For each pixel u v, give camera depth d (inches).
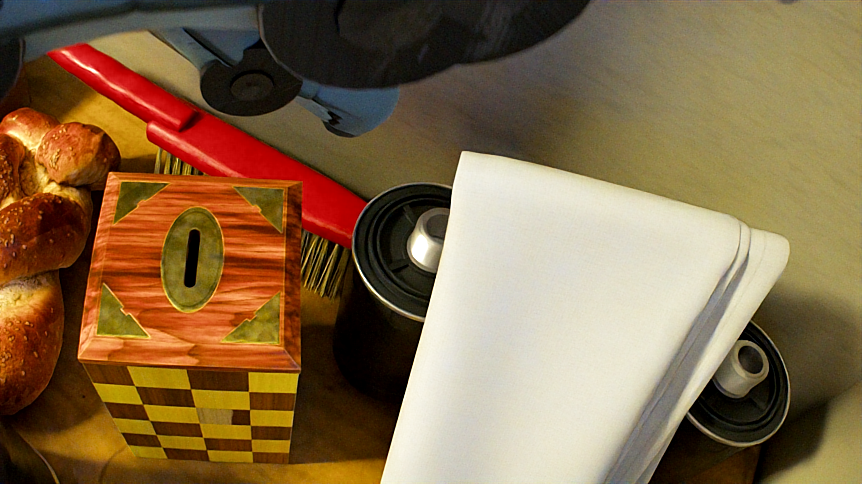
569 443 11.79
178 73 18.19
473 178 9.81
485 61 2.09
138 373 10.19
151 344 9.87
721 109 12.52
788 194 13.21
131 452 14.06
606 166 14.71
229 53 3.68
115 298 10.01
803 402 17.61
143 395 10.98
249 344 10.36
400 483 12.41
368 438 16.03
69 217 14.19
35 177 14.70
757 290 10.63
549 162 15.29
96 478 13.44
